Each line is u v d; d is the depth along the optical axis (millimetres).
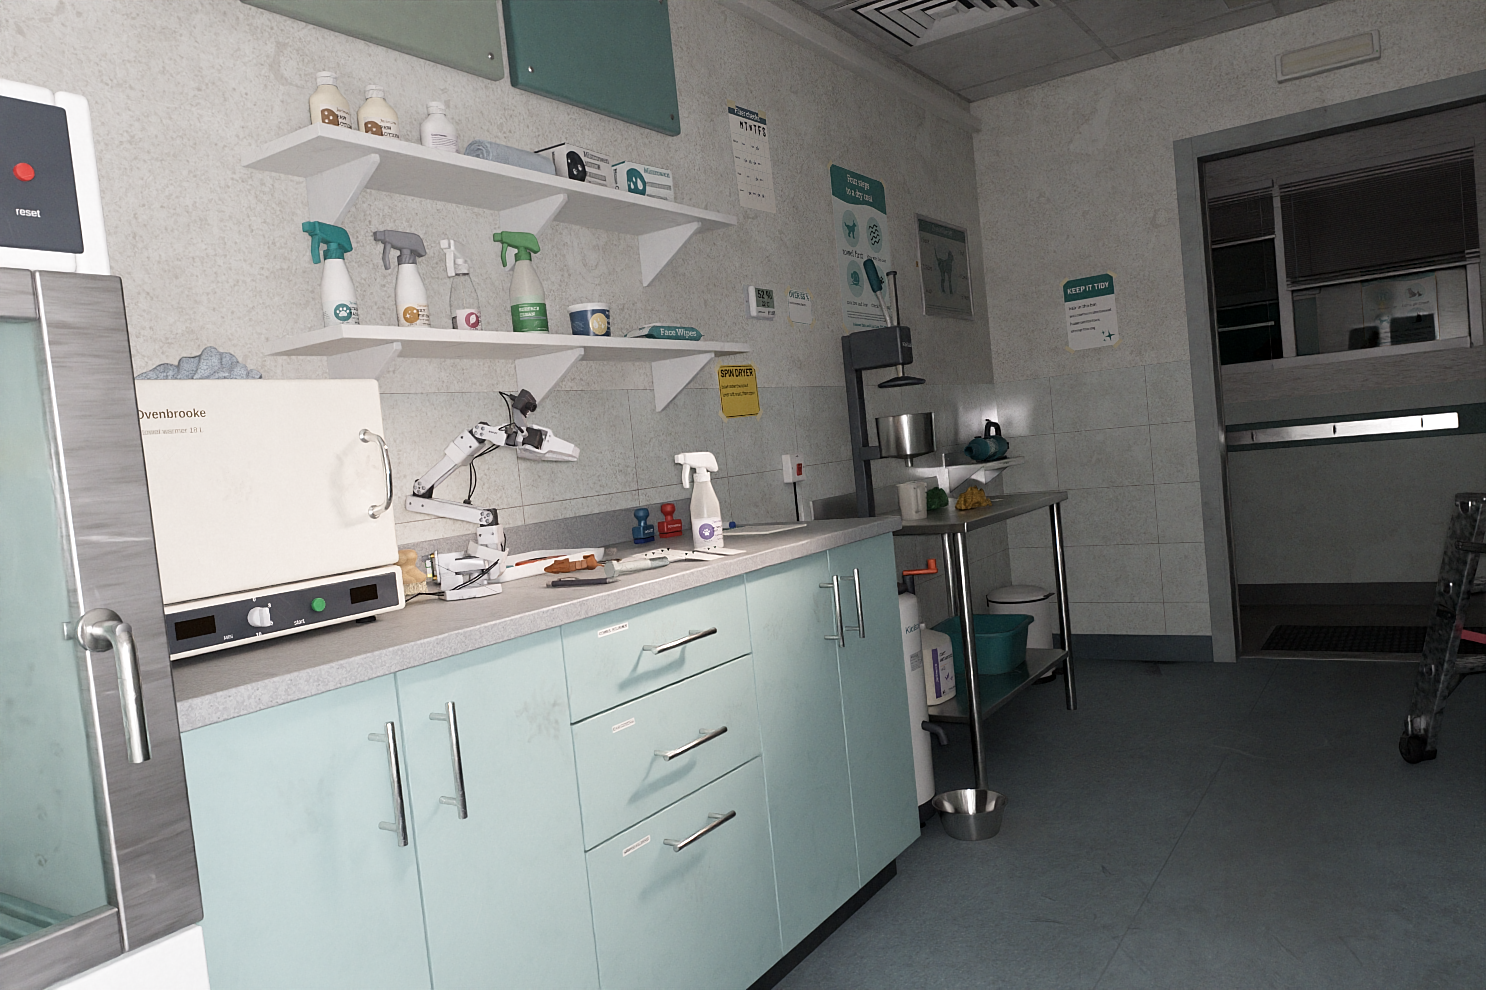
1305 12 3998
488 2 2265
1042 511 4733
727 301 3028
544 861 1525
